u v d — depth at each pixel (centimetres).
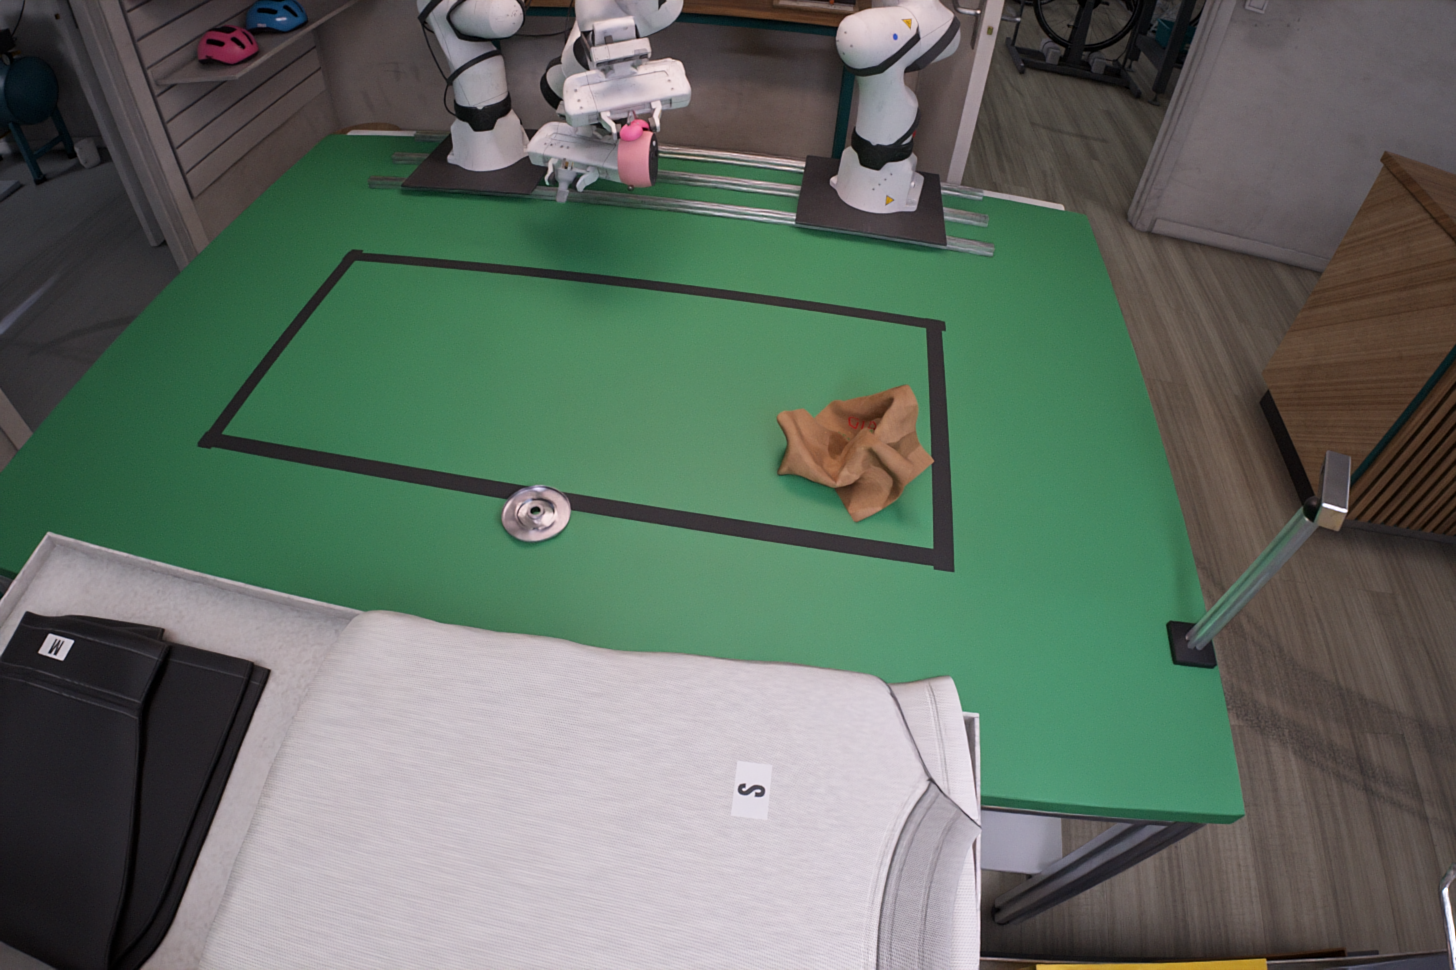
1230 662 168.3
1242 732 156.0
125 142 216.3
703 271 136.5
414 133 174.5
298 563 92.9
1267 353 251.0
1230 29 233.6
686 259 138.8
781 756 34.7
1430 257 151.5
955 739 35.4
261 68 260.2
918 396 117.0
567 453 106.9
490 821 32.0
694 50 281.7
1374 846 135.3
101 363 117.5
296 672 47.5
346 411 111.0
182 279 133.9
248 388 113.8
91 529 94.2
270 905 28.5
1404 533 193.8
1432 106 229.0
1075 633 90.1
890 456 98.3
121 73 196.6
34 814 37.3
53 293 254.6
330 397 112.9
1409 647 169.6
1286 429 214.9
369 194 154.0
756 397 115.5
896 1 125.5
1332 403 190.1
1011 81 409.0
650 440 109.0
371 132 175.6
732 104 296.5
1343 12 216.1
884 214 147.6
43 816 37.3
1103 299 137.3
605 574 94.1
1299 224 282.2
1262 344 254.5
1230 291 276.5
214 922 27.8
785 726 35.6
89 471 101.2
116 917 34.4
